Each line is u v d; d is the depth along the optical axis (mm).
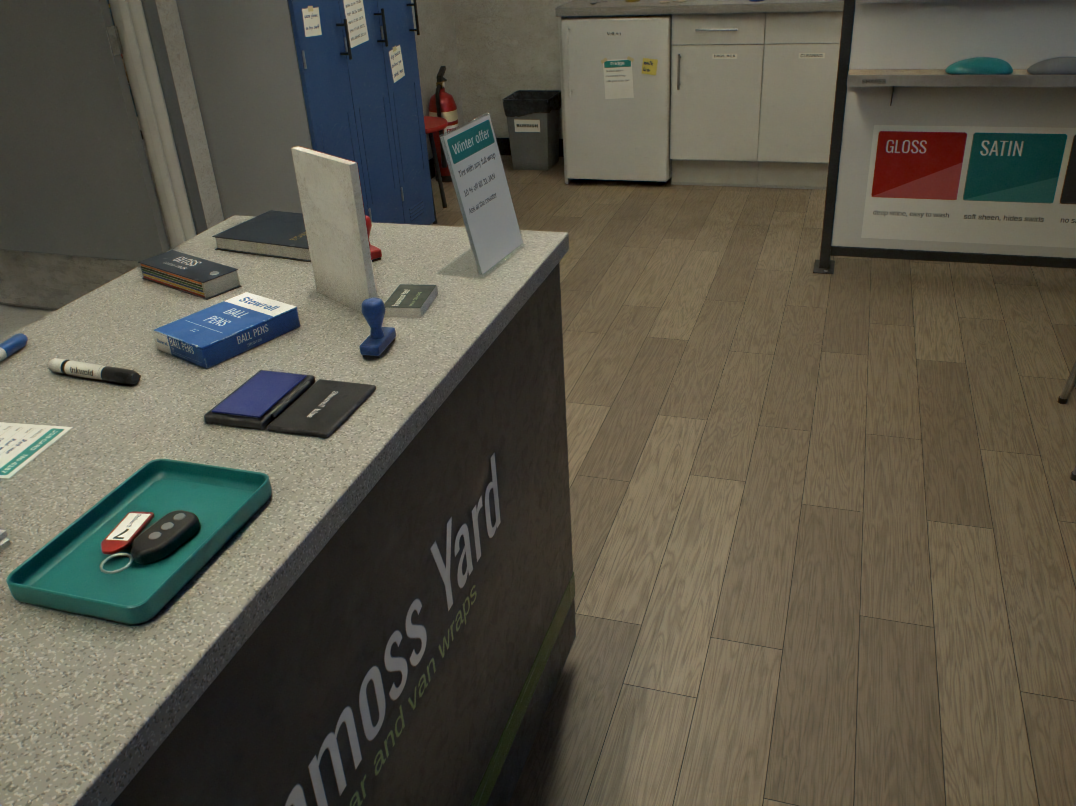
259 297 1290
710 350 3223
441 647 1228
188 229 3484
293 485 922
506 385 1370
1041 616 2004
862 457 2585
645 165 4908
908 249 3689
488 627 1404
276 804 870
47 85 3334
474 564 1317
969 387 2897
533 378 1491
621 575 2199
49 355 1229
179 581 781
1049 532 2253
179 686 696
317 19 3291
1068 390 2753
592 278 3876
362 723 1026
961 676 1869
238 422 1026
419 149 4171
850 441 2660
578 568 2230
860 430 2710
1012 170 3442
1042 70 3146
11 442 1026
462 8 5437
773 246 4093
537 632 1666
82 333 1288
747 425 2769
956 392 2874
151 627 750
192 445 1001
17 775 627
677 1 4595
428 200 4314
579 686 1900
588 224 4499
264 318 1221
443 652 1235
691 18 4540
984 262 3618
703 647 1978
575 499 2482
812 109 4565
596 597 2135
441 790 1283
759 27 4465
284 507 889
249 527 863
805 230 4254
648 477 2555
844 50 3421
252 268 1482
